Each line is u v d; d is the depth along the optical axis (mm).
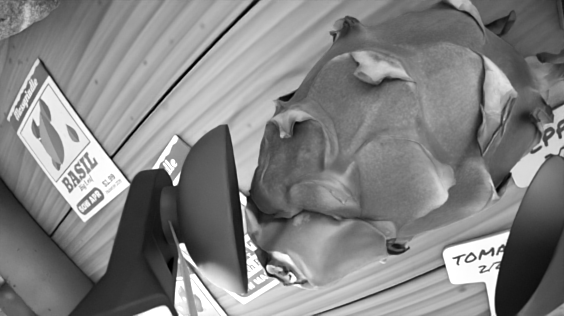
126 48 183
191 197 63
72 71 202
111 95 200
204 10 161
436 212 84
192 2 161
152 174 73
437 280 187
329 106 83
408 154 73
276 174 80
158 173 74
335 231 79
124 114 203
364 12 141
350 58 86
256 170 83
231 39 163
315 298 222
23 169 268
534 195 77
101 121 212
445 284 187
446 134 76
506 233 159
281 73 164
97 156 224
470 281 178
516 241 80
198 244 62
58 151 235
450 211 85
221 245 60
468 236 169
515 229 82
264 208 81
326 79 87
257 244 81
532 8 117
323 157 76
